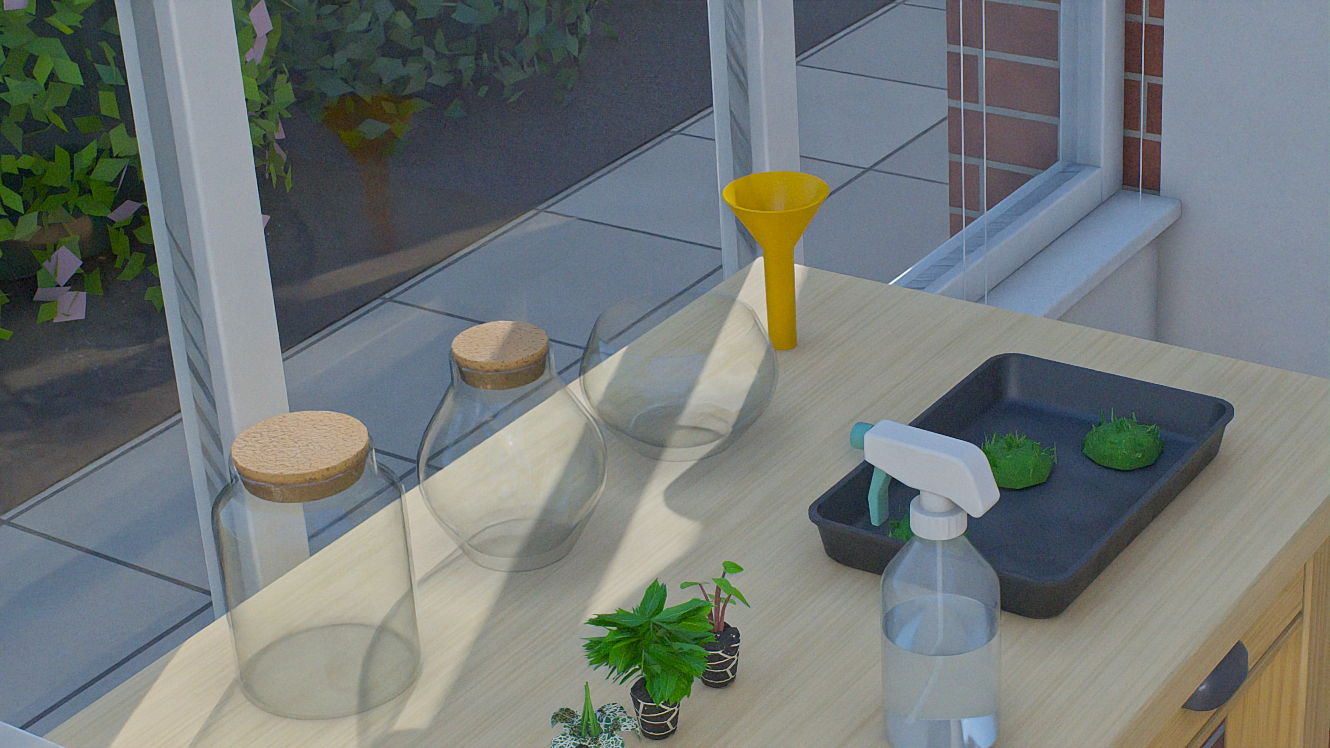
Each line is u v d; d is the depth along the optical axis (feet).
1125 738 5.399
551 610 5.962
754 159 8.225
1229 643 5.818
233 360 6.308
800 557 6.108
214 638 5.944
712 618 5.589
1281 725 6.869
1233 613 5.799
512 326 6.073
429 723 5.571
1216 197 10.329
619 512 6.361
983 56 8.840
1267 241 10.275
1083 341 7.060
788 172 7.083
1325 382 6.749
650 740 5.460
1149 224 10.216
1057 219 10.094
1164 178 10.433
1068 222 10.185
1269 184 10.168
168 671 5.828
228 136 6.131
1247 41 9.976
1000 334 7.133
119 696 5.746
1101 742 5.348
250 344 6.347
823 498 6.090
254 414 6.413
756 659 5.719
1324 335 10.295
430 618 5.964
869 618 5.843
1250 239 10.316
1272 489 6.257
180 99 5.999
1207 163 10.291
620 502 6.406
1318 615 6.751
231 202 6.186
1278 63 9.937
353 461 5.467
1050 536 6.103
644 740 5.462
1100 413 6.609
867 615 5.855
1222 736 10.418
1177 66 10.196
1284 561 6.020
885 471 5.174
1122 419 6.418
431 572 6.154
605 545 6.218
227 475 6.463
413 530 6.344
